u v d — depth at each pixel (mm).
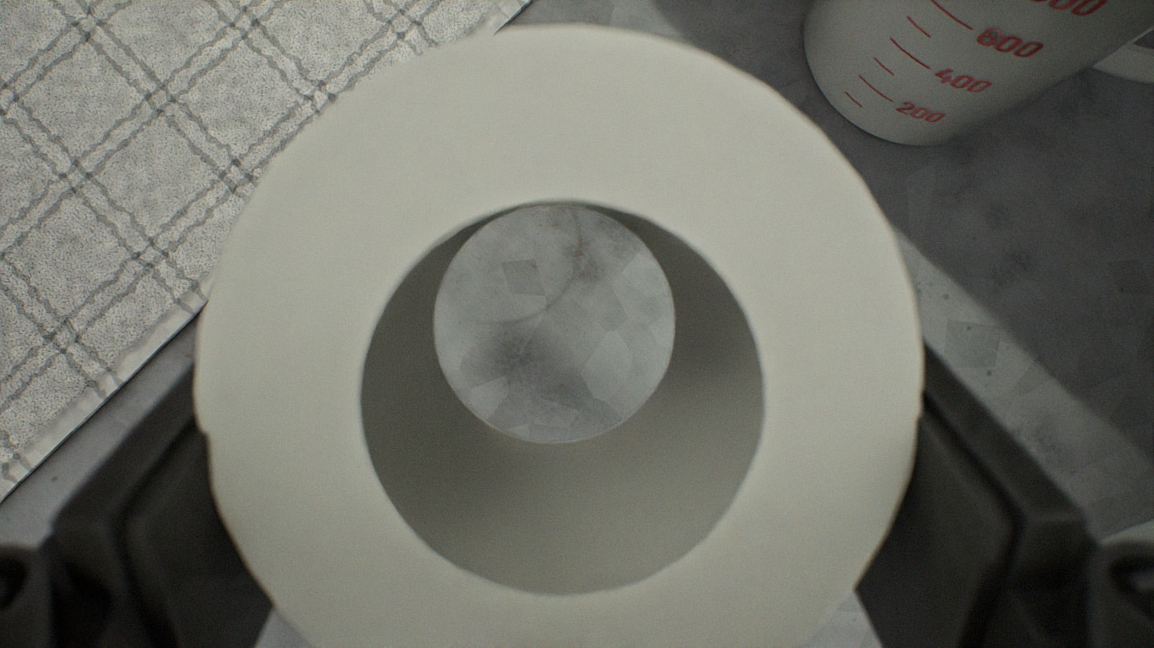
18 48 311
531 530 98
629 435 127
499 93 74
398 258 76
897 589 85
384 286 77
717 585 82
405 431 97
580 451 130
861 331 79
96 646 63
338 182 75
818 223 77
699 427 103
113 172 304
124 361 294
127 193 303
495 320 300
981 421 77
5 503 290
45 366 294
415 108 74
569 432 294
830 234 77
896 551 85
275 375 78
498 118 74
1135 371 297
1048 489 67
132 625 68
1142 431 294
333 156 75
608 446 128
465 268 302
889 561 87
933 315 300
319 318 77
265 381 78
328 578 81
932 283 302
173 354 298
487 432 131
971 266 302
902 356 79
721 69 74
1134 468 292
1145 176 307
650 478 106
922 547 79
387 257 76
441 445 108
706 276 89
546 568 88
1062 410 295
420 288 104
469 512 96
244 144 306
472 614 82
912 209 305
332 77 310
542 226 304
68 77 310
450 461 106
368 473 79
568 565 89
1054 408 295
